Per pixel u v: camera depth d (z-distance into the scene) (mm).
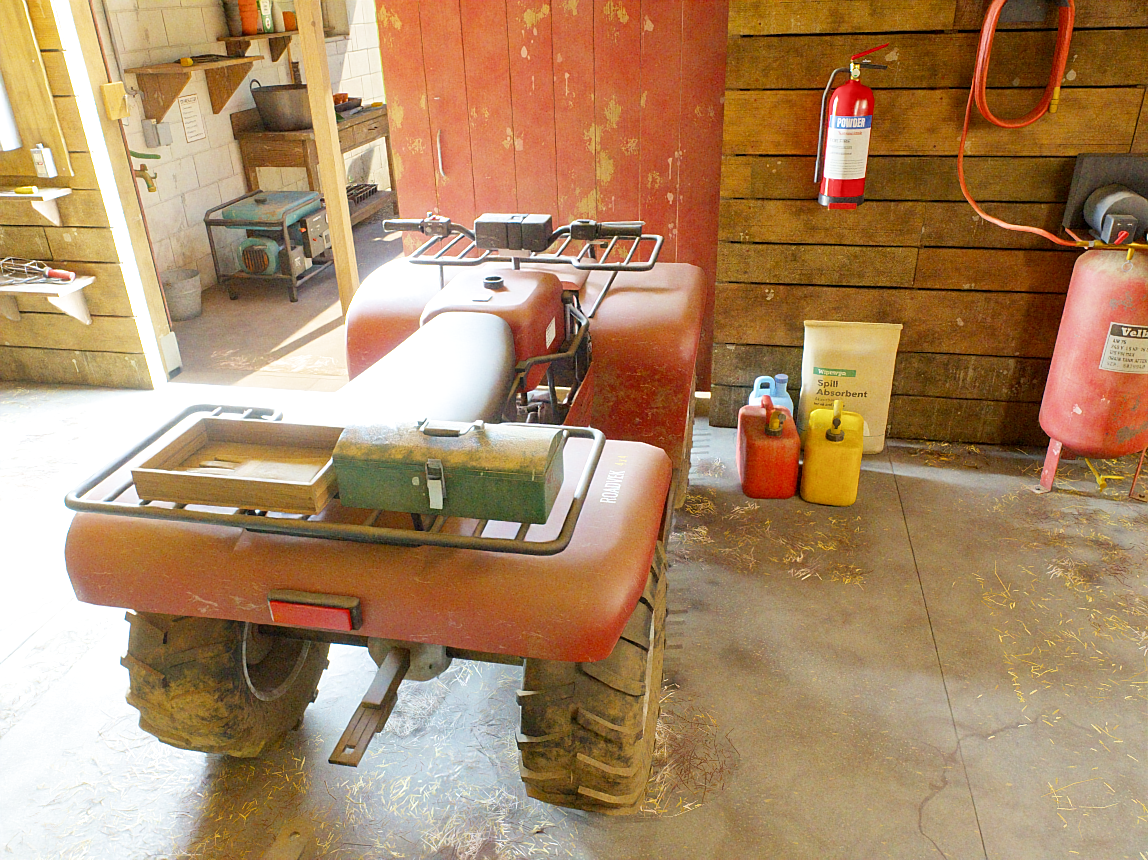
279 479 1563
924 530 2949
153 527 1661
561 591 1484
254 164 5868
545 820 1975
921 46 2897
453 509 1459
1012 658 2391
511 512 1438
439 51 3487
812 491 3087
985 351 3304
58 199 3817
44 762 2169
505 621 1490
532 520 1437
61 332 4137
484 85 3511
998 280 3177
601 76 3406
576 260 2830
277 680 2183
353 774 2107
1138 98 2841
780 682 2337
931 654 2415
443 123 3612
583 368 2620
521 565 1520
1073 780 2028
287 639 2268
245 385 4210
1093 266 2808
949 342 3316
